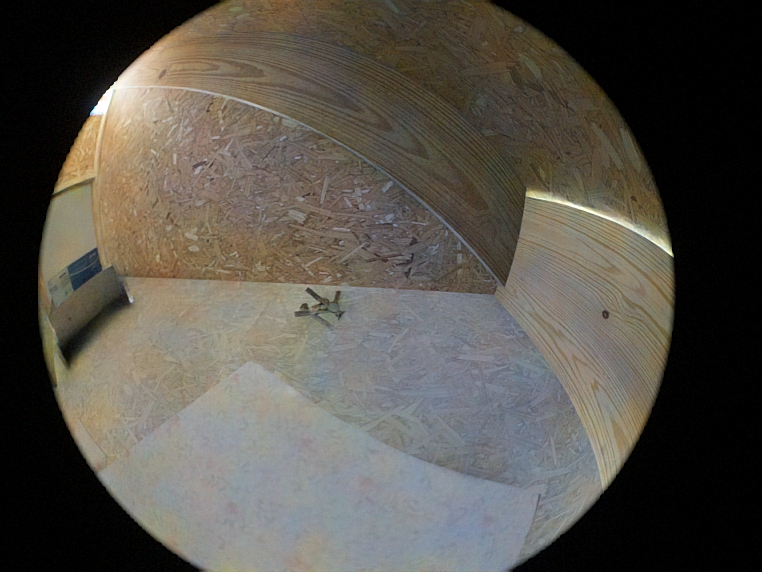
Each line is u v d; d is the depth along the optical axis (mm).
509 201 343
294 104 280
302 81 249
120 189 351
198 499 75
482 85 147
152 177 361
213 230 464
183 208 428
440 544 59
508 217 362
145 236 471
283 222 451
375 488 132
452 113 268
